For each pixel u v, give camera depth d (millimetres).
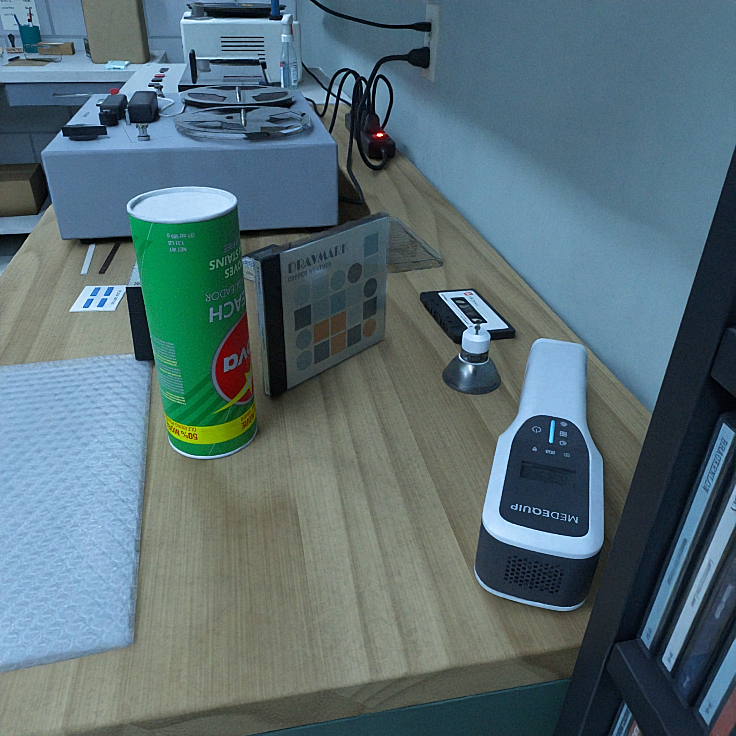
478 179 907
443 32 1000
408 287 724
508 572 346
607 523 420
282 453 474
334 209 841
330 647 340
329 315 546
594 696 309
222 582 374
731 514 226
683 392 224
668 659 270
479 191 907
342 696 328
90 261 770
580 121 627
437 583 377
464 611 361
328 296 536
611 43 565
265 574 380
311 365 553
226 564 386
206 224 381
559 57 656
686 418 223
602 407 532
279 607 361
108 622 350
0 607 357
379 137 1199
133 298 541
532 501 355
